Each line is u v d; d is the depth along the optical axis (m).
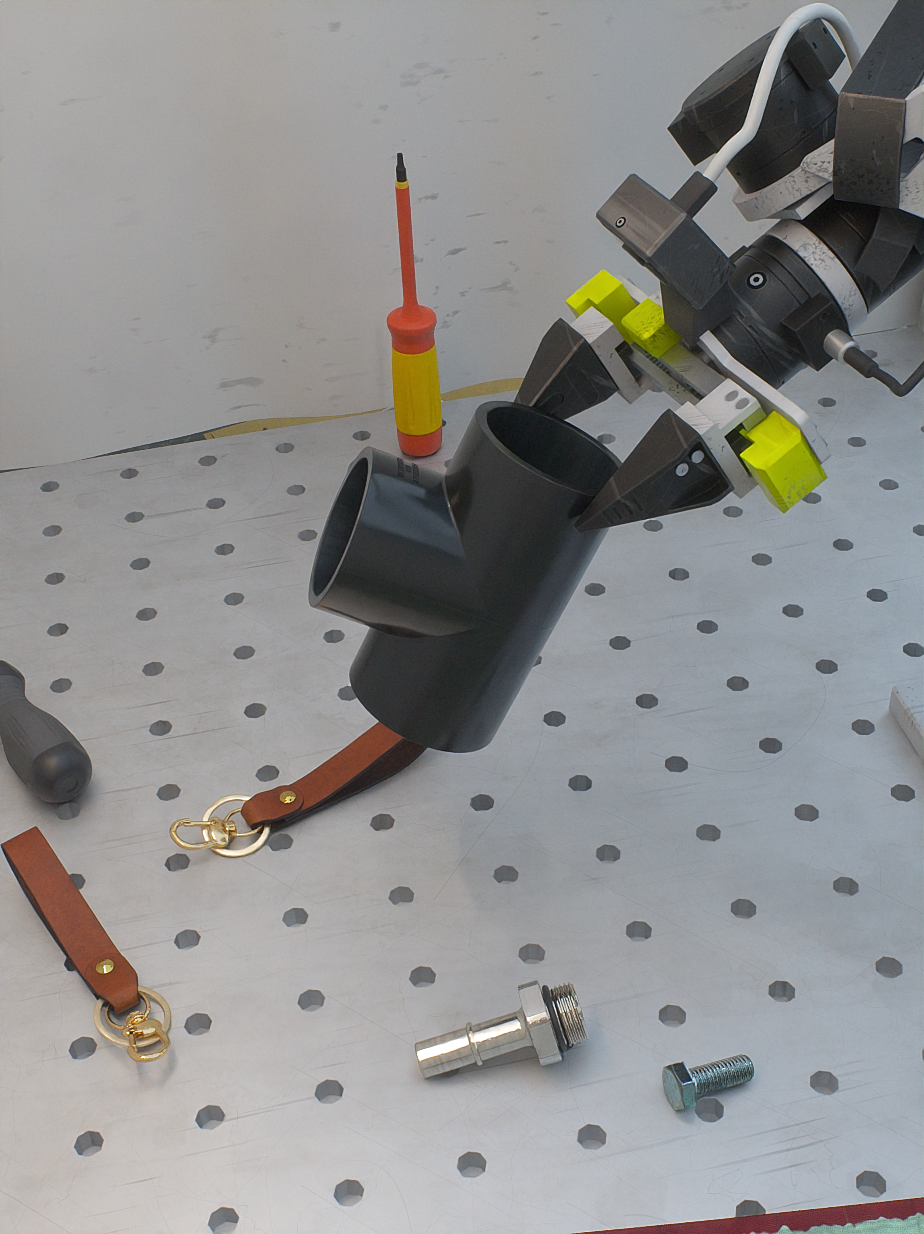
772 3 1.017
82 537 1.032
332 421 1.122
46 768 0.832
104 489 1.071
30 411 1.068
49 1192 0.681
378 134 1.010
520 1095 0.708
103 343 1.055
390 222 1.049
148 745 0.885
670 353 0.700
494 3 0.981
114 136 0.977
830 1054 0.717
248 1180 0.681
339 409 1.125
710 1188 0.670
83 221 1.002
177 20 0.946
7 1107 0.713
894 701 0.871
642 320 0.702
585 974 0.756
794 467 0.643
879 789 0.837
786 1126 0.690
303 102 0.983
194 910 0.795
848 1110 0.695
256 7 0.944
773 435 0.644
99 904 0.800
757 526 1.011
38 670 0.936
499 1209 0.667
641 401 1.125
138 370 1.075
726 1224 0.655
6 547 1.027
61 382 1.060
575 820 0.830
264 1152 0.691
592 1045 0.726
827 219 0.679
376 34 0.972
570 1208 0.666
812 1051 0.718
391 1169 0.683
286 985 0.758
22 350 1.039
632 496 0.655
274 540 1.021
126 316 1.049
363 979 0.759
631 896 0.790
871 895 0.784
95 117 0.966
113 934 0.785
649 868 0.803
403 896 0.806
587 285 0.752
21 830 0.840
